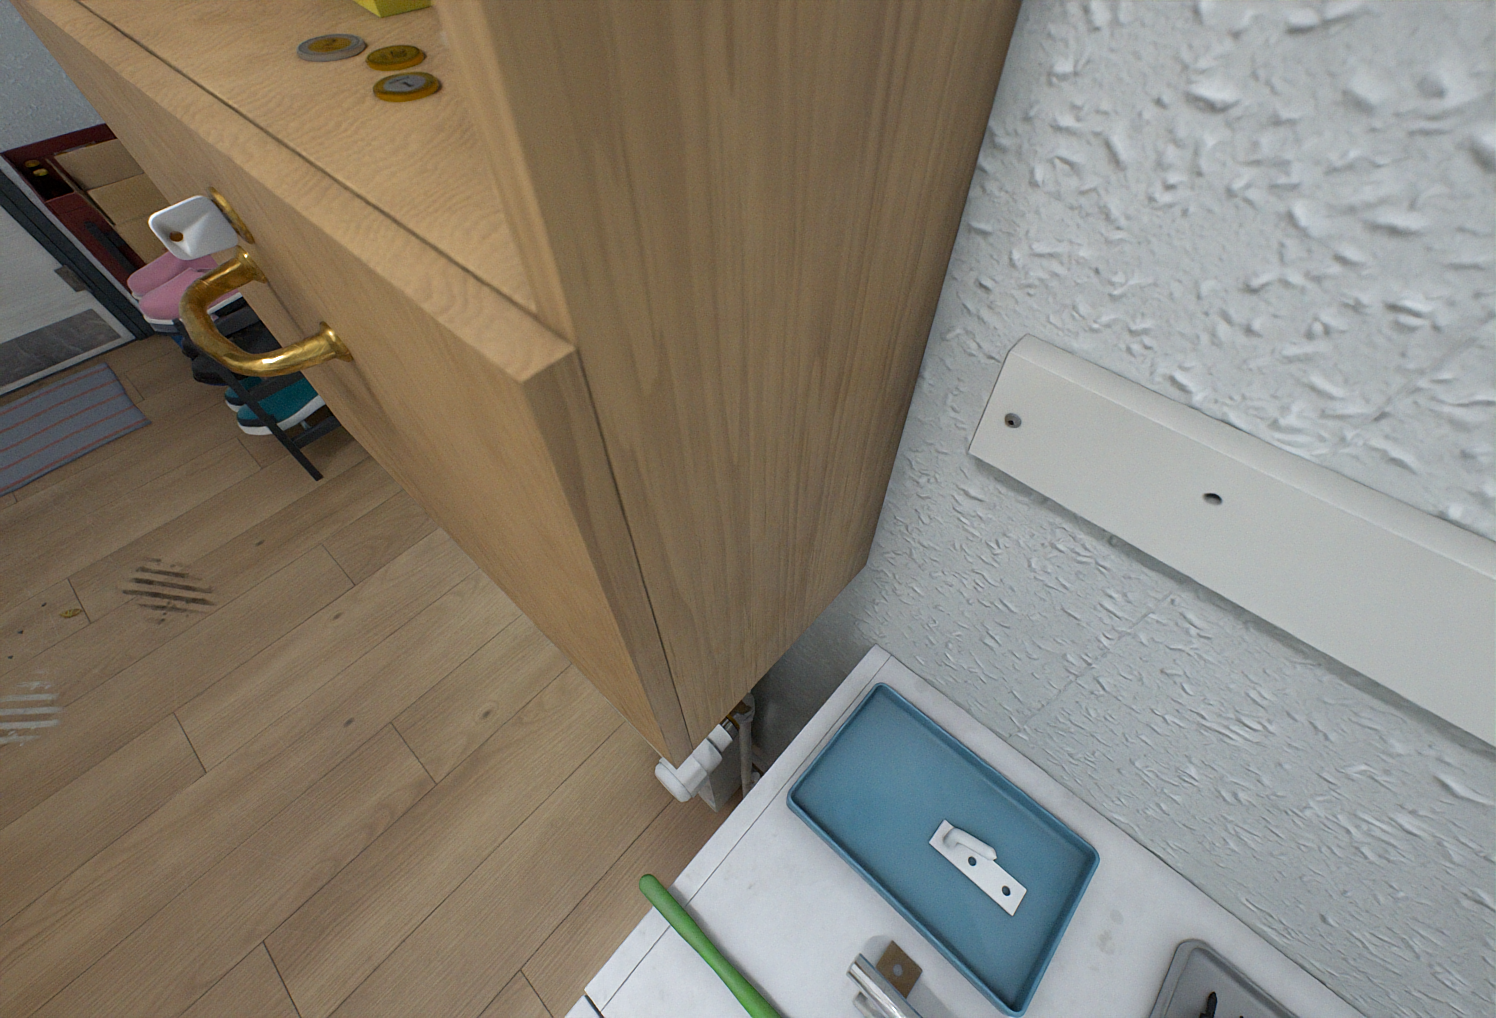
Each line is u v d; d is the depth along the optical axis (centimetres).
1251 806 38.5
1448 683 24.3
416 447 33.7
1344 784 32.8
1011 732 52.9
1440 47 16.6
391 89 23.4
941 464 38.9
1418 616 23.5
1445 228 18.4
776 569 35.4
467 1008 110.7
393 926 118.0
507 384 15.1
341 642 152.6
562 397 15.6
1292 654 30.2
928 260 27.8
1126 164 22.6
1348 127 18.5
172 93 24.4
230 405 175.0
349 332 26.1
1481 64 16.3
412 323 17.8
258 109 23.0
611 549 21.2
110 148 157.9
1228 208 21.4
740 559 30.5
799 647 75.0
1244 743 35.8
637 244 14.7
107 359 217.3
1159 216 22.9
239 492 181.1
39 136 183.0
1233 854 42.6
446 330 15.9
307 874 123.4
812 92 16.3
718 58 13.5
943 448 37.9
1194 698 36.2
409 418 29.2
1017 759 53.2
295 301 31.6
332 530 172.5
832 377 26.9
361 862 124.4
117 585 163.3
